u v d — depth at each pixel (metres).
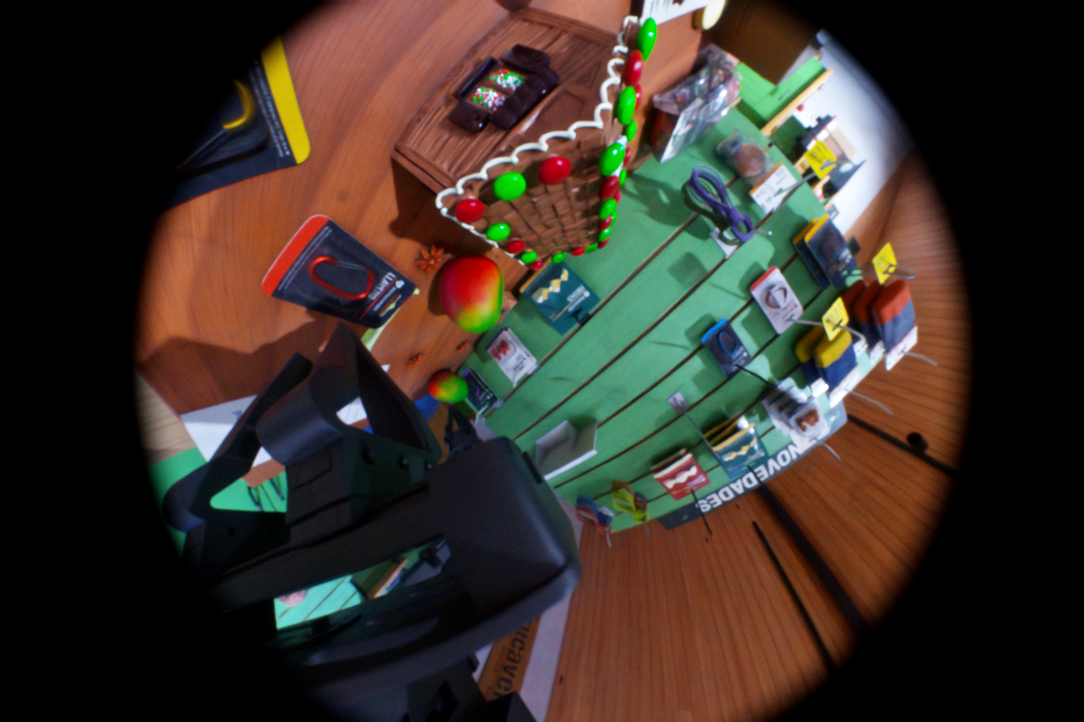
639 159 0.254
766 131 0.642
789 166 0.178
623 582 1.221
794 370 0.271
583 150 0.051
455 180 0.065
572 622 1.036
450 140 0.061
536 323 0.409
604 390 0.403
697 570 1.005
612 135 0.056
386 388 0.063
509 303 0.350
